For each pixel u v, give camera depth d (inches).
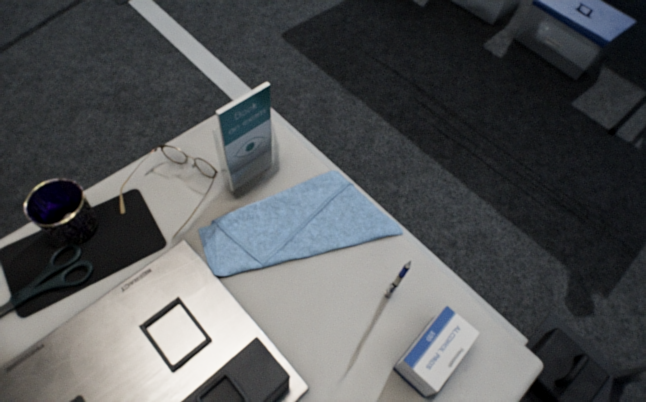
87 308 25.83
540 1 81.71
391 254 29.56
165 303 26.31
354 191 31.80
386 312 27.43
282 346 25.91
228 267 27.98
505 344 26.86
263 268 28.41
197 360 24.73
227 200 30.90
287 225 29.89
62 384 23.62
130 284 26.77
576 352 52.92
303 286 27.96
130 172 31.57
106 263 27.72
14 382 23.52
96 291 26.87
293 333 26.36
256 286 27.74
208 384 20.59
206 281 27.20
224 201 30.84
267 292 27.59
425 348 23.72
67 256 27.79
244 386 20.65
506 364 26.23
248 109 25.69
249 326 25.93
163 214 29.97
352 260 29.13
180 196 30.81
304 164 32.99
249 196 31.19
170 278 27.14
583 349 56.14
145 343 25.02
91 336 25.02
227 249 28.75
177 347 25.03
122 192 30.66
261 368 21.13
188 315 25.58
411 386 25.15
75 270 27.35
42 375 23.79
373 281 28.45
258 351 21.53
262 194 31.35
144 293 26.54
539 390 51.71
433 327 24.36
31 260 27.49
